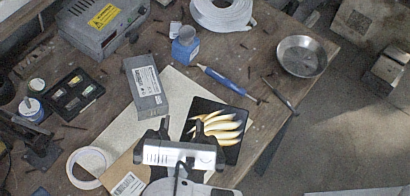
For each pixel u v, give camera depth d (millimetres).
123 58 1266
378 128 2232
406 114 2288
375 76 2289
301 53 1312
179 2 1388
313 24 2536
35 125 1033
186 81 1241
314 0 2462
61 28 1236
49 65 1233
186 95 1219
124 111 1178
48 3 840
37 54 1219
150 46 1295
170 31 1293
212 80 1255
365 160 2138
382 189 1214
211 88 1242
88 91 1184
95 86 1195
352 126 2225
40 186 1062
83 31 1190
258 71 1284
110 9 1235
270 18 1387
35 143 1017
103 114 1173
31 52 1220
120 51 1277
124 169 1087
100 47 1202
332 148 2154
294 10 2349
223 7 1393
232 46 1321
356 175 2095
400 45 2299
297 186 2042
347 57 2439
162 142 603
